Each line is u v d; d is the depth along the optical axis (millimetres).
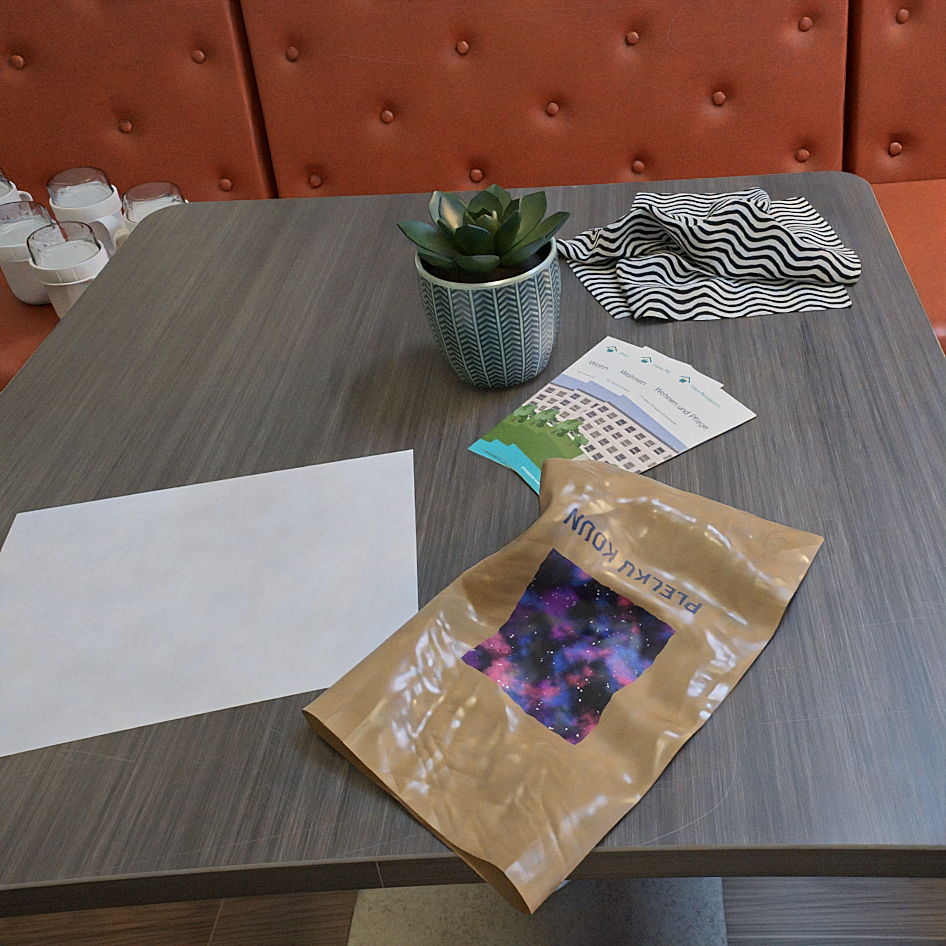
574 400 1008
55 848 682
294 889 672
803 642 763
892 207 1927
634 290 1134
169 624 818
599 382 1029
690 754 697
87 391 1075
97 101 2004
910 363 1027
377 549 865
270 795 696
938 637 761
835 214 1281
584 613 782
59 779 720
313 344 1120
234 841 673
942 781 674
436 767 695
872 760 687
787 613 785
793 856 650
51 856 678
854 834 649
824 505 875
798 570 805
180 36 1964
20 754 738
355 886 671
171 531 901
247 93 2006
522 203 1031
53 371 1108
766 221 1155
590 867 660
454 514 893
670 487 854
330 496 922
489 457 949
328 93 1989
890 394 989
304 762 712
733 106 1984
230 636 803
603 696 722
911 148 2009
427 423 997
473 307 960
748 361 1046
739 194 1328
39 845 684
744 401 994
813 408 979
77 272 1683
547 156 2015
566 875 631
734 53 1945
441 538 871
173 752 728
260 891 673
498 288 951
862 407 976
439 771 693
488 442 966
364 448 973
